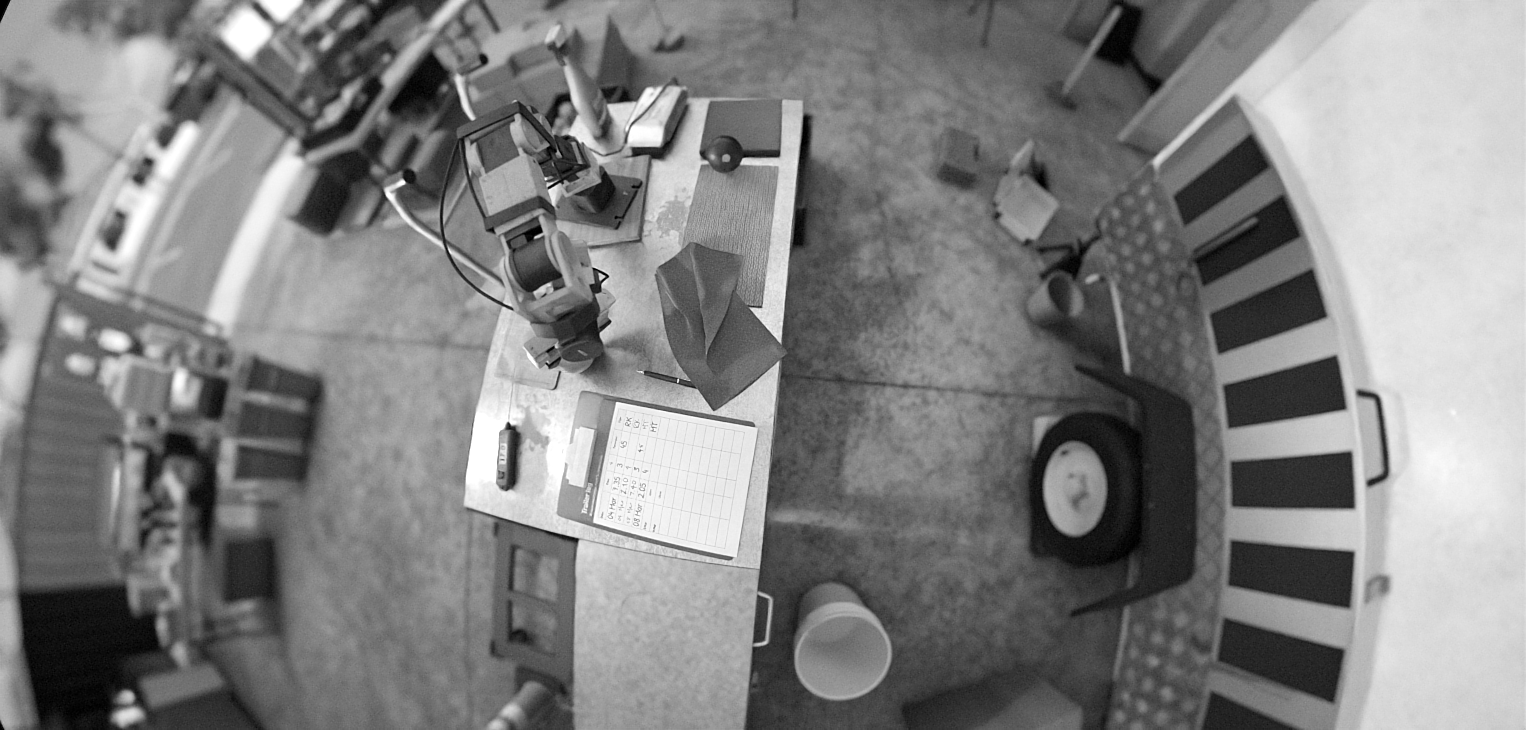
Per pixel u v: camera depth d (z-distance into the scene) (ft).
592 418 1.984
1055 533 3.830
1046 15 7.697
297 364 5.316
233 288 6.190
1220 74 3.658
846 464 4.775
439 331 5.351
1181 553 2.267
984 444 4.787
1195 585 2.150
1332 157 0.983
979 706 3.487
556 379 2.039
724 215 2.268
